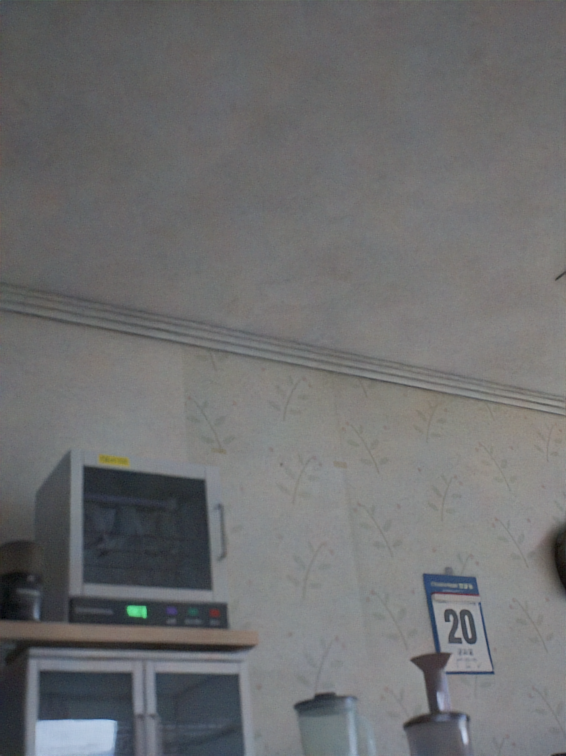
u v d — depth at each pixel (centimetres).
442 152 213.3
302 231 234.3
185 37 177.2
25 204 214.7
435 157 214.6
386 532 270.4
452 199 228.9
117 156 203.9
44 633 169.8
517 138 211.6
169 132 199.1
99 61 180.2
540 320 285.1
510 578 285.9
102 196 215.0
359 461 278.2
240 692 182.8
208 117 196.4
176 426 251.9
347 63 187.0
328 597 249.8
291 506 258.1
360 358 292.8
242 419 264.1
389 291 262.5
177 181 213.1
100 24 172.5
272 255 241.9
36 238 226.0
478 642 266.7
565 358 308.7
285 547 250.7
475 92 197.6
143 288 249.2
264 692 227.4
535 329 289.7
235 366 272.1
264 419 268.0
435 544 277.4
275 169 212.9
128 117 194.0
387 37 182.1
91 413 240.8
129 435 243.3
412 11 177.1
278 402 273.6
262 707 225.2
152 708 172.3
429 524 280.0
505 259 254.1
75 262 236.0
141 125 196.4
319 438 274.8
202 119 196.7
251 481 255.5
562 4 178.9
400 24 179.6
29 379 236.6
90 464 197.7
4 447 224.4
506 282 264.3
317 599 247.8
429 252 247.7
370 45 183.5
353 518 266.8
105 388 246.5
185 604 193.1
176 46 178.9
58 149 200.1
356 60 186.5
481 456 305.4
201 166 209.5
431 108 200.5
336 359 289.8
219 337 270.6
